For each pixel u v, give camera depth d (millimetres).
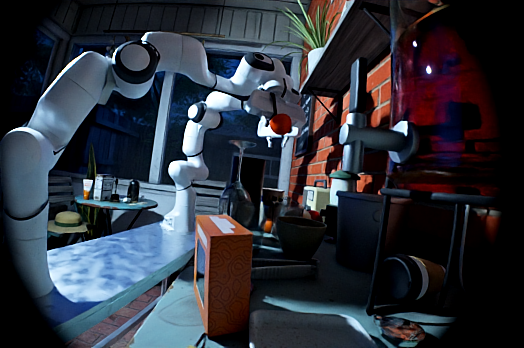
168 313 213
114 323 1251
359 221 399
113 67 506
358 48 680
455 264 341
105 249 815
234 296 194
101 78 522
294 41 2165
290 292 291
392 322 205
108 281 593
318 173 1251
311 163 1429
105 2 2157
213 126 1276
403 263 266
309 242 401
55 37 2043
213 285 188
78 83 481
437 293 299
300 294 287
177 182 1219
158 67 608
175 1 2145
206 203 2033
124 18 2200
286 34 2169
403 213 383
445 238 377
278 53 2185
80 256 710
